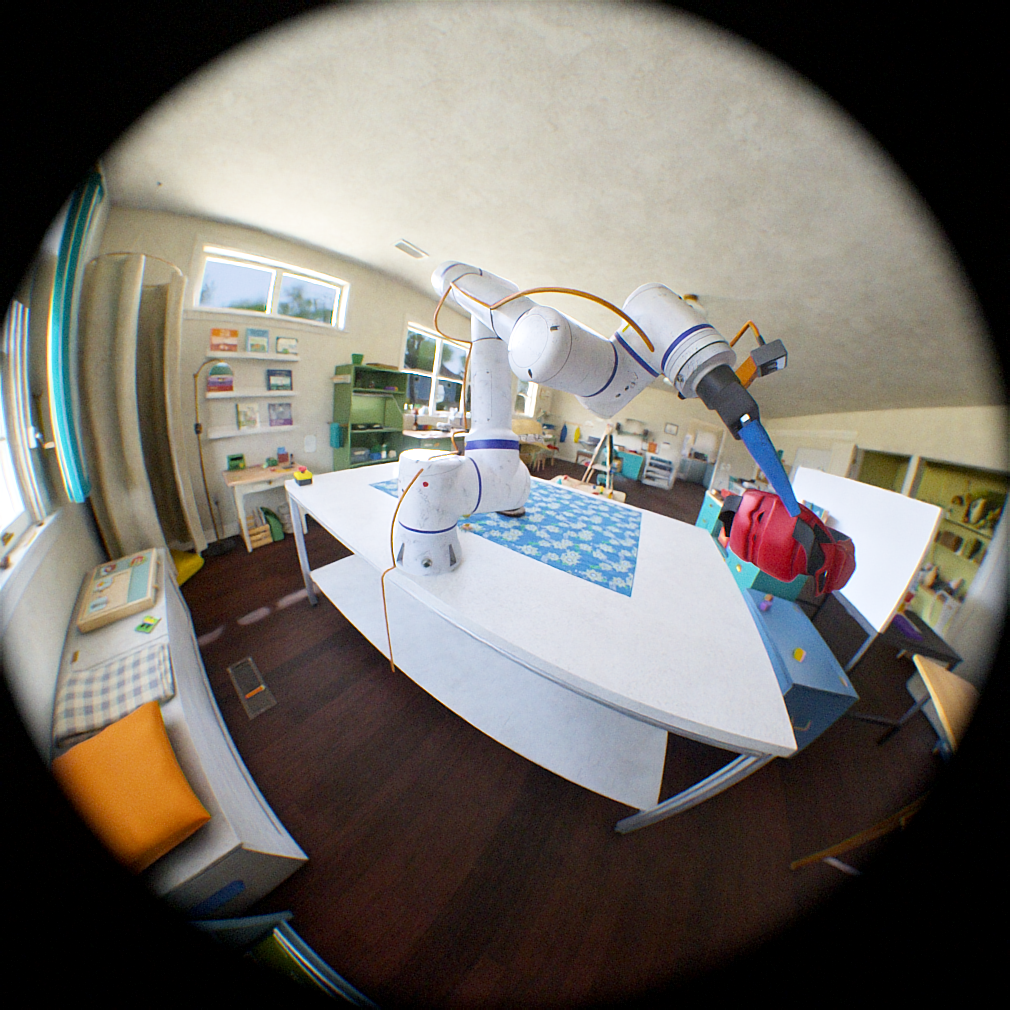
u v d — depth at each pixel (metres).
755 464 5.178
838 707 0.404
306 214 1.017
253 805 0.302
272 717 0.667
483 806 0.573
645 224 1.005
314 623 1.201
